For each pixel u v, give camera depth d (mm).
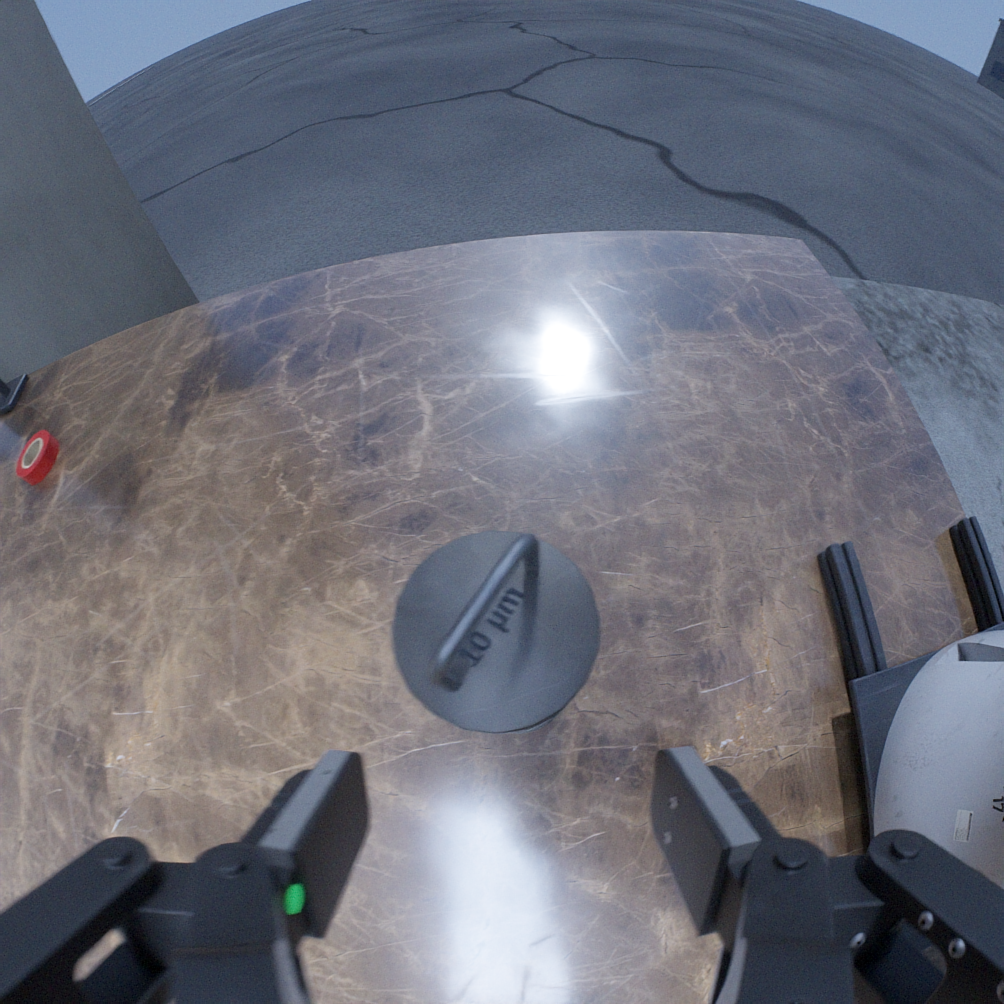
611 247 441
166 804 236
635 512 310
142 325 463
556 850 224
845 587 255
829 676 251
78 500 352
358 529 318
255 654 283
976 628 247
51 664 280
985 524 987
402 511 322
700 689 258
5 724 254
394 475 334
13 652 285
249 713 265
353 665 277
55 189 633
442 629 134
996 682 154
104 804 232
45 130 535
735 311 392
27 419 422
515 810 236
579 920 203
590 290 410
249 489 339
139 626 294
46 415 417
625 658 270
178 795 239
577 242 447
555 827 230
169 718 263
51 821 220
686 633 273
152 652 285
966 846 123
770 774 230
